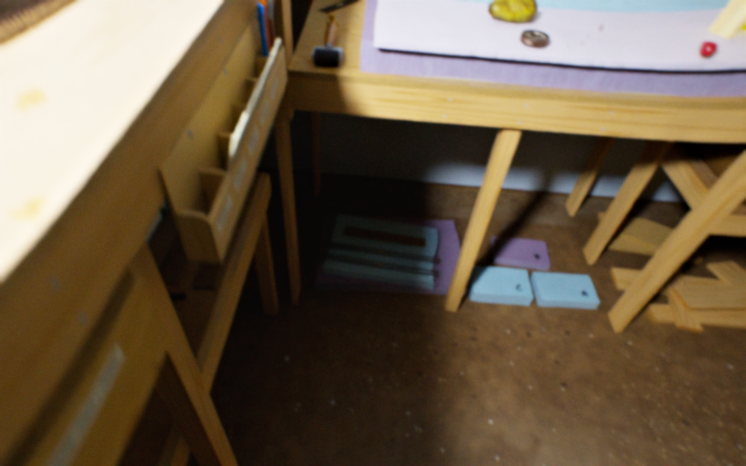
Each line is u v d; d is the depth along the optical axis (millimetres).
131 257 355
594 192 1982
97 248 309
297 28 1535
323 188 1918
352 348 1396
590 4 1047
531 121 976
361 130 1806
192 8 487
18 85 353
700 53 887
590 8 1052
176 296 807
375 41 866
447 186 1987
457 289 1434
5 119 323
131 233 352
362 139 1835
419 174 1950
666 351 1473
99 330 343
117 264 335
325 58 916
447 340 1440
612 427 1284
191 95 445
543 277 1605
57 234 269
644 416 1315
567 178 1934
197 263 884
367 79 923
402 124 1779
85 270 298
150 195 377
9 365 248
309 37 1031
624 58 884
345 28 1081
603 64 881
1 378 245
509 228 1826
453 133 1798
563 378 1378
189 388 563
